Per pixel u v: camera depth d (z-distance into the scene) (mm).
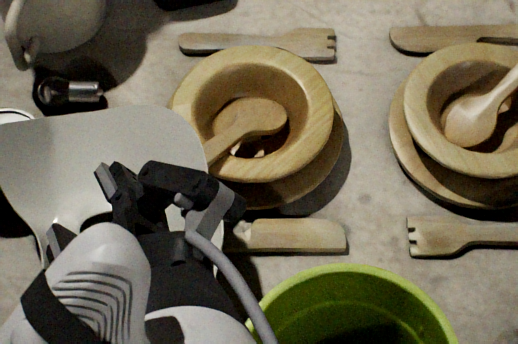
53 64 759
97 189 660
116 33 774
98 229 334
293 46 757
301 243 667
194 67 711
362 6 786
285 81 711
